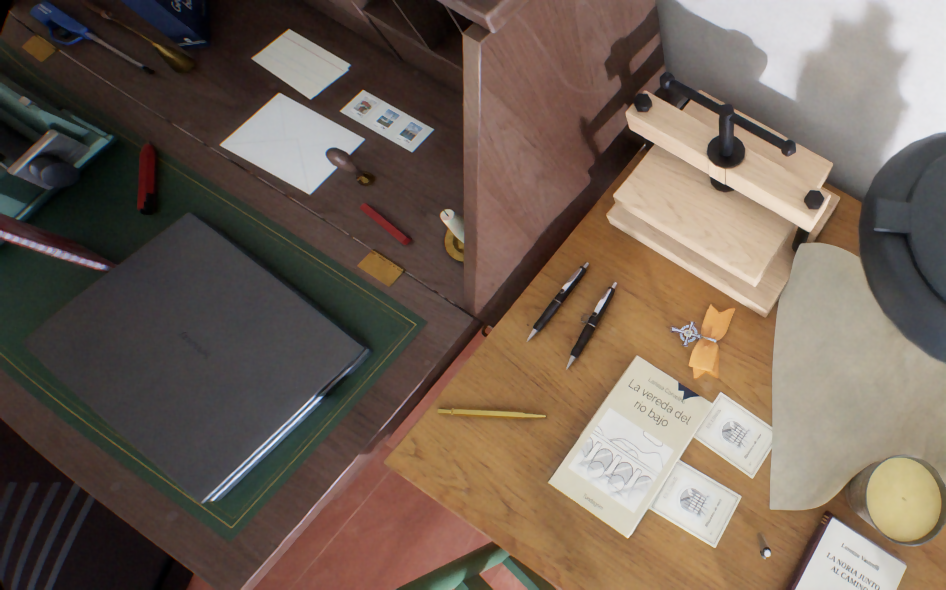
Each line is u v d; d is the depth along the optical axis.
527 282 0.788
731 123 0.566
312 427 0.660
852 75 0.642
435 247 0.744
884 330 0.735
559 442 0.669
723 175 0.636
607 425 0.654
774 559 0.640
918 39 0.550
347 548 1.284
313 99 0.809
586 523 0.641
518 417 0.668
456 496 0.642
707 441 0.678
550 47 0.567
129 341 0.658
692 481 0.662
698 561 0.634
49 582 0.951
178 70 0.806
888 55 0.588
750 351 0.721
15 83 0.709
